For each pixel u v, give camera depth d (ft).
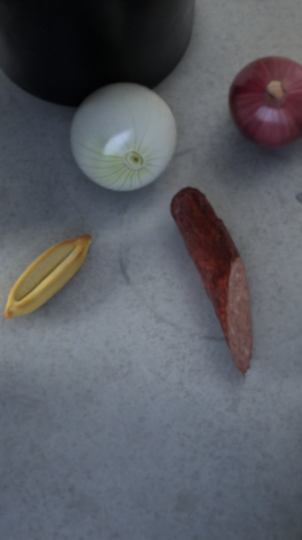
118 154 3.543
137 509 3.337
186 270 3.621
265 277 3.602
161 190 3.732
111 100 3.555
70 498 3.356
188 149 3.787
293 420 3.422
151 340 3.535
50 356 3.527
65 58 3.644
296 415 3.428
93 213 3.709
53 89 3.795
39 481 3.379
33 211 3.719
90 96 3.609
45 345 3.541
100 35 3.556
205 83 3.882
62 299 3.598
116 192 3.735
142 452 3.401
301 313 3.552
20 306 3.535
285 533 3.296
